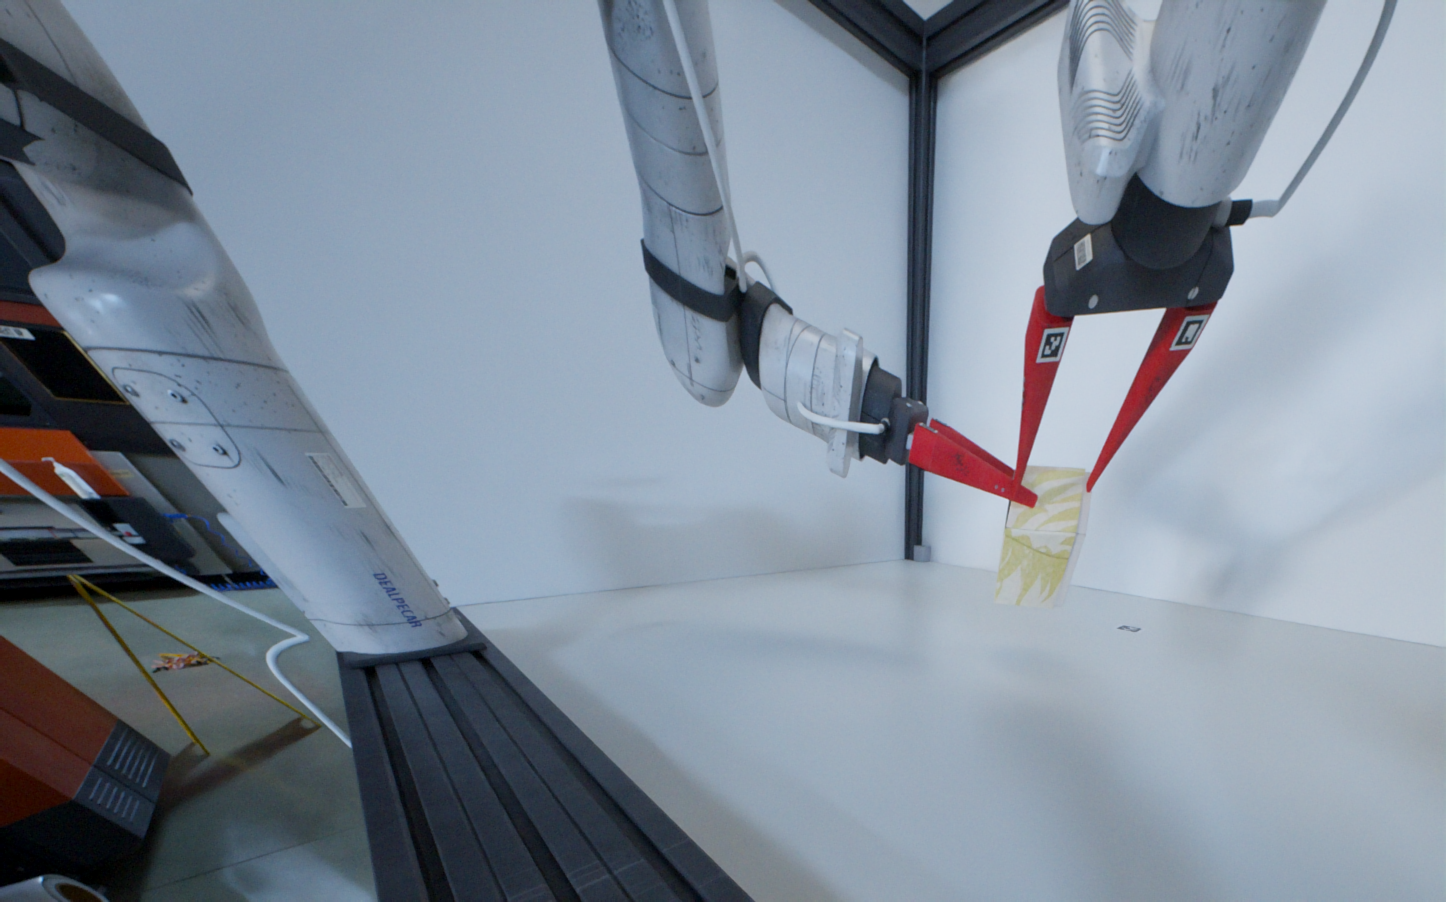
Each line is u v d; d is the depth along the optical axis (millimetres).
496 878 188
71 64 220
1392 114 507
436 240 529
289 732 1986
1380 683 541
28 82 208
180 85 405
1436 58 477
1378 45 199
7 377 3132
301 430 304
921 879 252
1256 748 393
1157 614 800
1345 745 404
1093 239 249
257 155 441
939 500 1126
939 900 240
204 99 414
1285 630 736
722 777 329
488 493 657
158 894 1240
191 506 3889
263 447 293
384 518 355
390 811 220
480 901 176
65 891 1070
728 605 754
